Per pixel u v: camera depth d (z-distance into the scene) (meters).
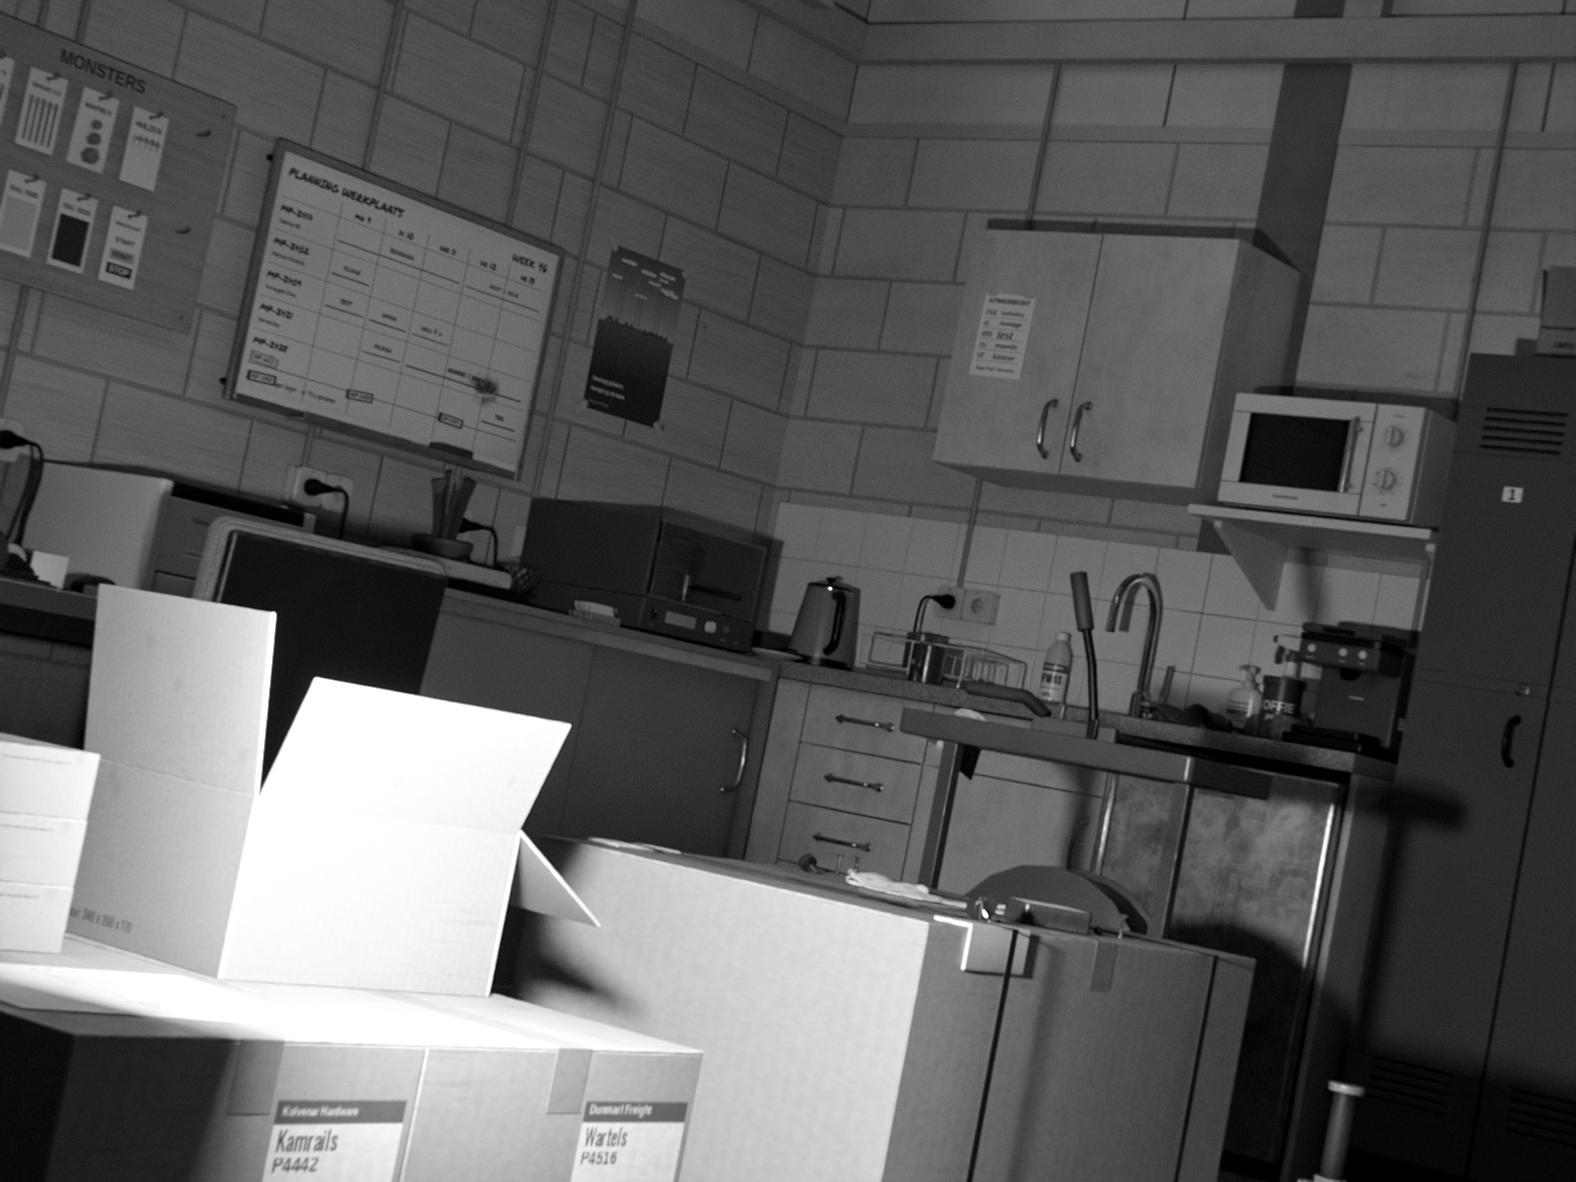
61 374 5.537
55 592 4.639
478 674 5.729
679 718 6.314
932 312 7.233
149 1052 2.028
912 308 7.274
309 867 2.509
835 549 7.277
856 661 6.673
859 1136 2.971
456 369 6.377
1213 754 6.265
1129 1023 3.325
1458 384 6.306
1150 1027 3.366
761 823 6.563
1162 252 6.462
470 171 6.392
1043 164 7.107
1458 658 5.657
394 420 6.237
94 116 5.482
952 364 6.759
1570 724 5.494
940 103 7.336
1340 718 5.962
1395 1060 5.588
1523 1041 5.439
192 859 2.492
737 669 6.411
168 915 2.499
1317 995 5.657
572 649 5.955
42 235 5.421
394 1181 2.264
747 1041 3.083
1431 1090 5.540
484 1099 2.345
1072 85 7.097
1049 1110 3.202
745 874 3.275
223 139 5.756
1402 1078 5.572
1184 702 6.590
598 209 6.756
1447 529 5.720
